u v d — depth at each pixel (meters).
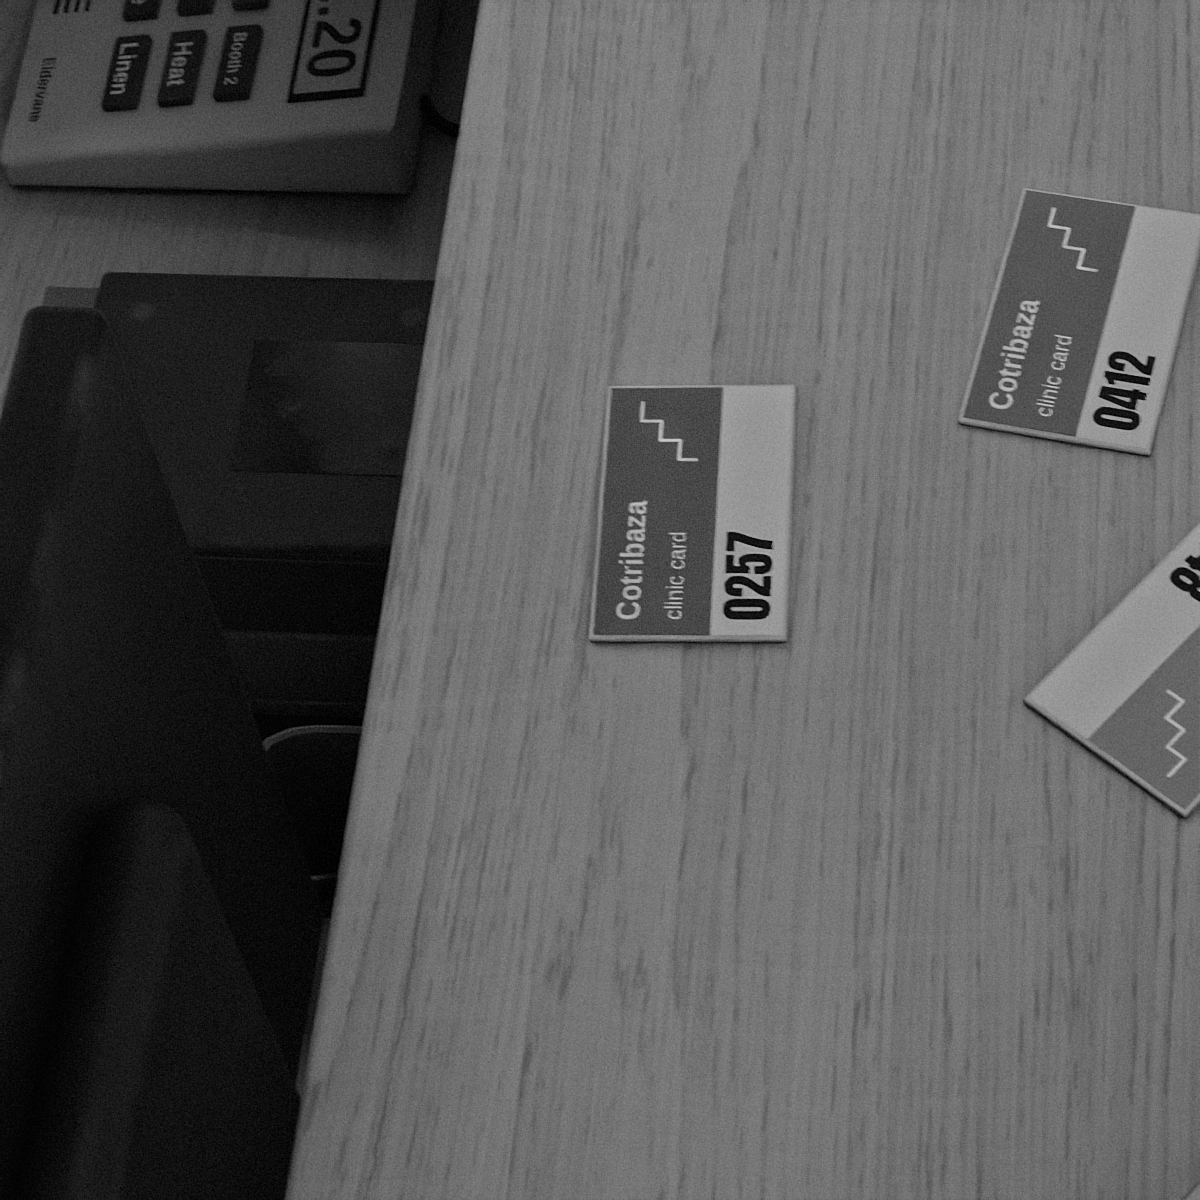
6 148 1.455
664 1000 0.842
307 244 1.439
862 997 0.837
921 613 0.897
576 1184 0.818
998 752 0.871
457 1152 0.826
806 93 0.999
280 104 1.428
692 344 0.953
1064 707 0.874
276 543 1.201
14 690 0.773
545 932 0.856
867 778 0.871
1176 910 0.842
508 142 1.000
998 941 0.842
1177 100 0.983
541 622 0.907
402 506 0.933
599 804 0.875
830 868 0.858
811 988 0.840
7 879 0.768
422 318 1.249
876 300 0.955
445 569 0.919
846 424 0.932
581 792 0.877
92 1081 0.791
